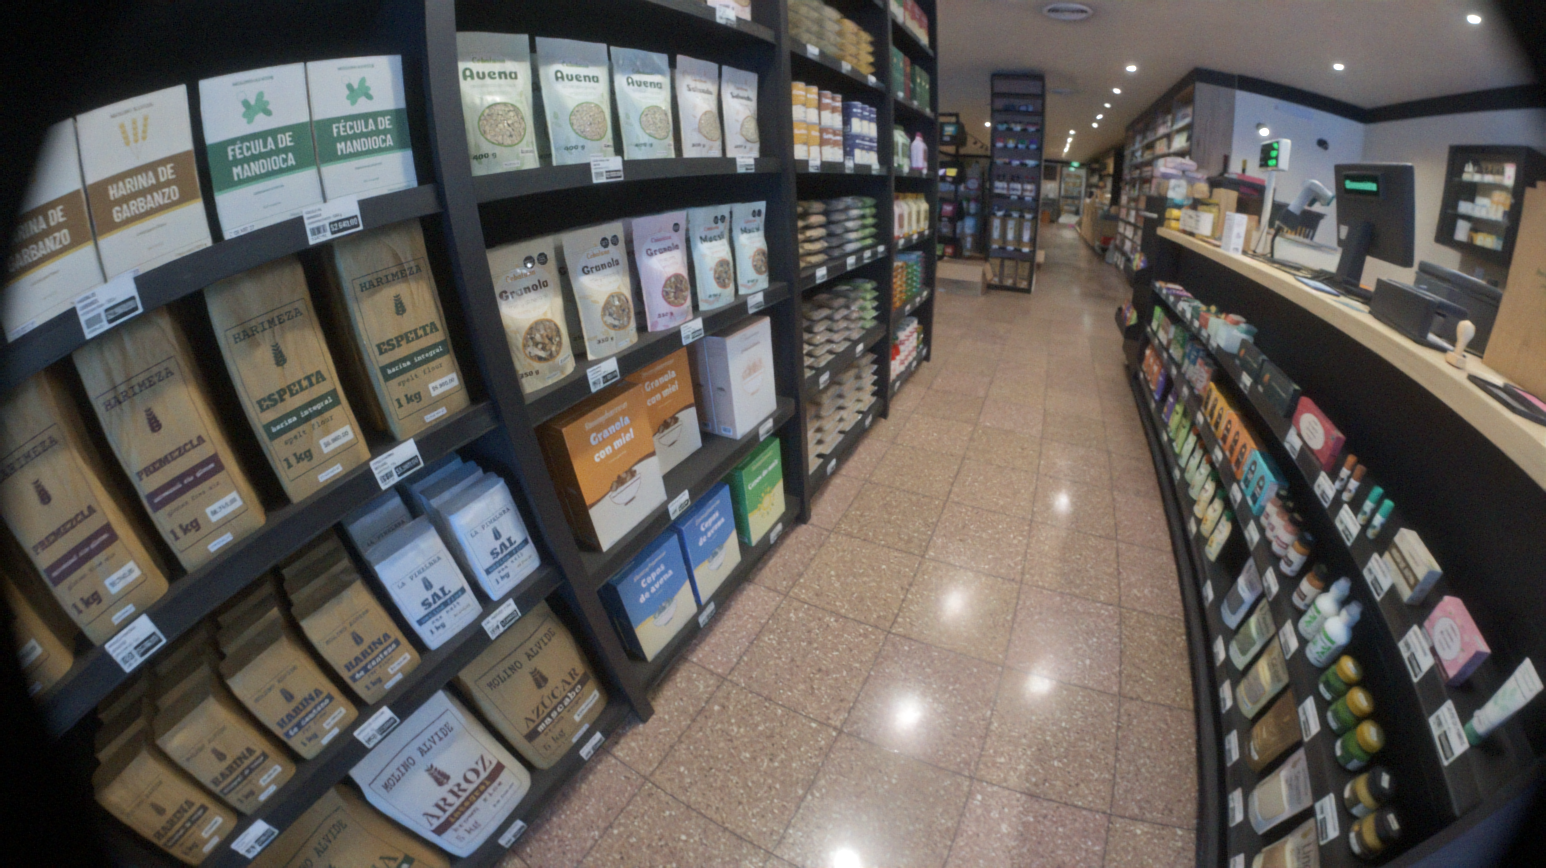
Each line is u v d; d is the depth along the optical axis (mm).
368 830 412
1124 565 1309
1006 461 1873
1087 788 757
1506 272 753
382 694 461
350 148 333
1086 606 1194
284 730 324
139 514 221
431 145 421
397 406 466
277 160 265
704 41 886
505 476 691
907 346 2492
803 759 900
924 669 1086
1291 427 727
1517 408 173
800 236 1290
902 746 912
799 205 1321
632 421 855
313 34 330
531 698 714
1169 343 1818
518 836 653
